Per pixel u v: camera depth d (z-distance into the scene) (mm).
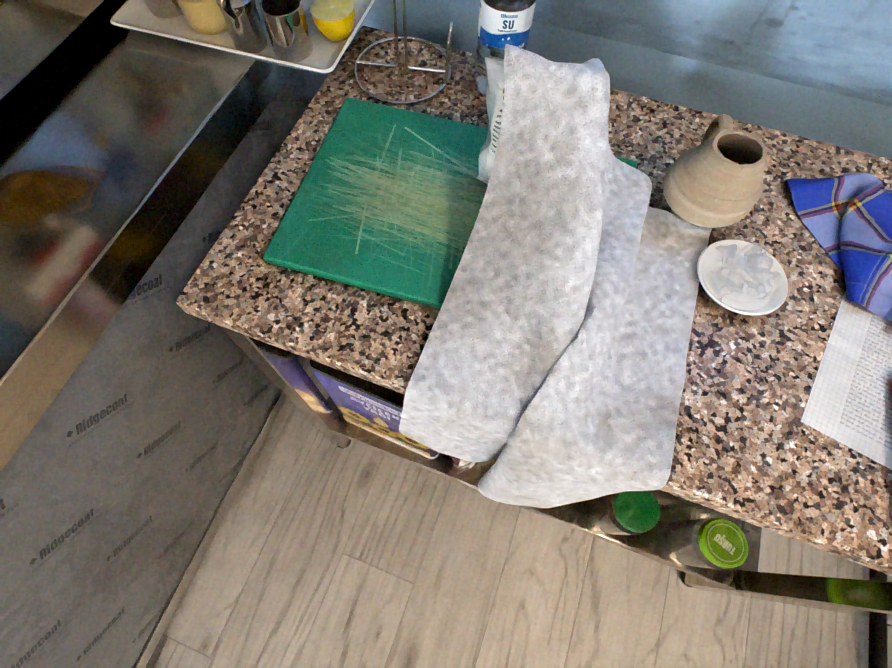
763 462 449
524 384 457
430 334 486
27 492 547
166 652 1097
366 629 1115
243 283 528
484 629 1115
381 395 754
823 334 502
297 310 514
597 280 461
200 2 620
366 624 1119
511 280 460
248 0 590
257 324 508
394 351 495
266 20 590
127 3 669
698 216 505
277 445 1288
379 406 794
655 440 451
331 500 1231
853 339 500
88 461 620
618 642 1104
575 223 422
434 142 595
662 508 997
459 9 720
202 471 904
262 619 1123
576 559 1175
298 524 1208
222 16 645
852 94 629
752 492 438
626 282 474
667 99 724
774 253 544
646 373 480
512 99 426
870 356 492
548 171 427
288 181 587
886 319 509
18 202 548
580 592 1146
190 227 656
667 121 627
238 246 548
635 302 513
